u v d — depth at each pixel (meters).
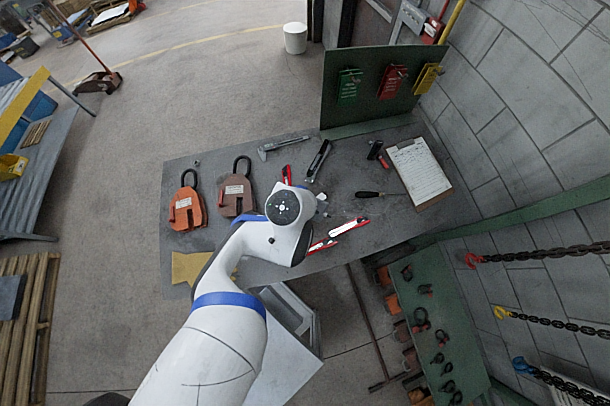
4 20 2.849
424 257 1.007
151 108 1.961
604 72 0.287
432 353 0.732
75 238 1.147
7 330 0.589
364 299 1.232
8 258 0.830
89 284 0.997
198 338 0.147
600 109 0.312
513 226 0.623
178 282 0.536
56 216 1.198
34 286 0.792
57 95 2.001
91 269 1.058
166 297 0.508
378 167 0.835
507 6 0.479
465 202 0.772
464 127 0.820
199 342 0.143
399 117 0.977
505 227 0.661
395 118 0.971
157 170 1.595
